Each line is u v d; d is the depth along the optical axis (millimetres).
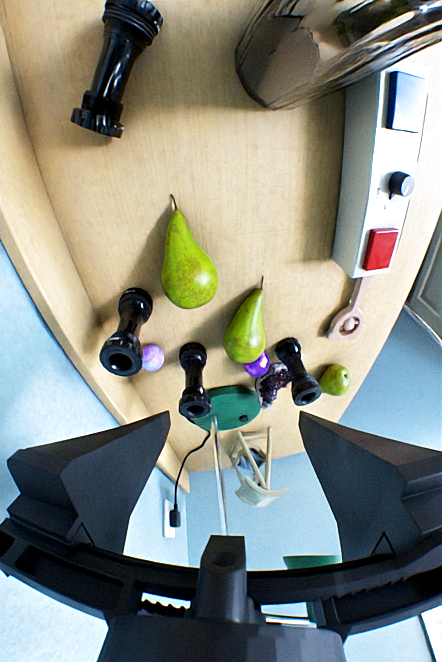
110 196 190
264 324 323
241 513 649
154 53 121
